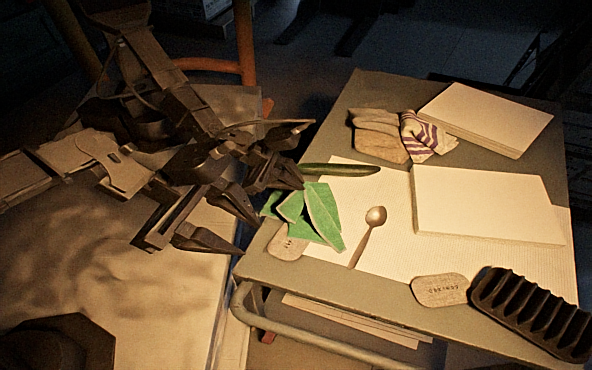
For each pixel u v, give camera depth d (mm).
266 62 2681
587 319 599
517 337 638
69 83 2472
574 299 685
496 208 792
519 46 2886
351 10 3285
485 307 641
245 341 1247
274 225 789
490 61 2730
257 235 772
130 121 868
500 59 2751
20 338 536
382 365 614
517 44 2907
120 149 359
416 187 830
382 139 917
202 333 617
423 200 804
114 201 802
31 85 2316
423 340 1203
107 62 618
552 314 603
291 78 2546
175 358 590
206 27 2855
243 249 1475
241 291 714
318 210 740
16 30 2117
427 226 758
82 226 758
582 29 1419
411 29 3055
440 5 3379
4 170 296
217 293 664
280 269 720
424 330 645
